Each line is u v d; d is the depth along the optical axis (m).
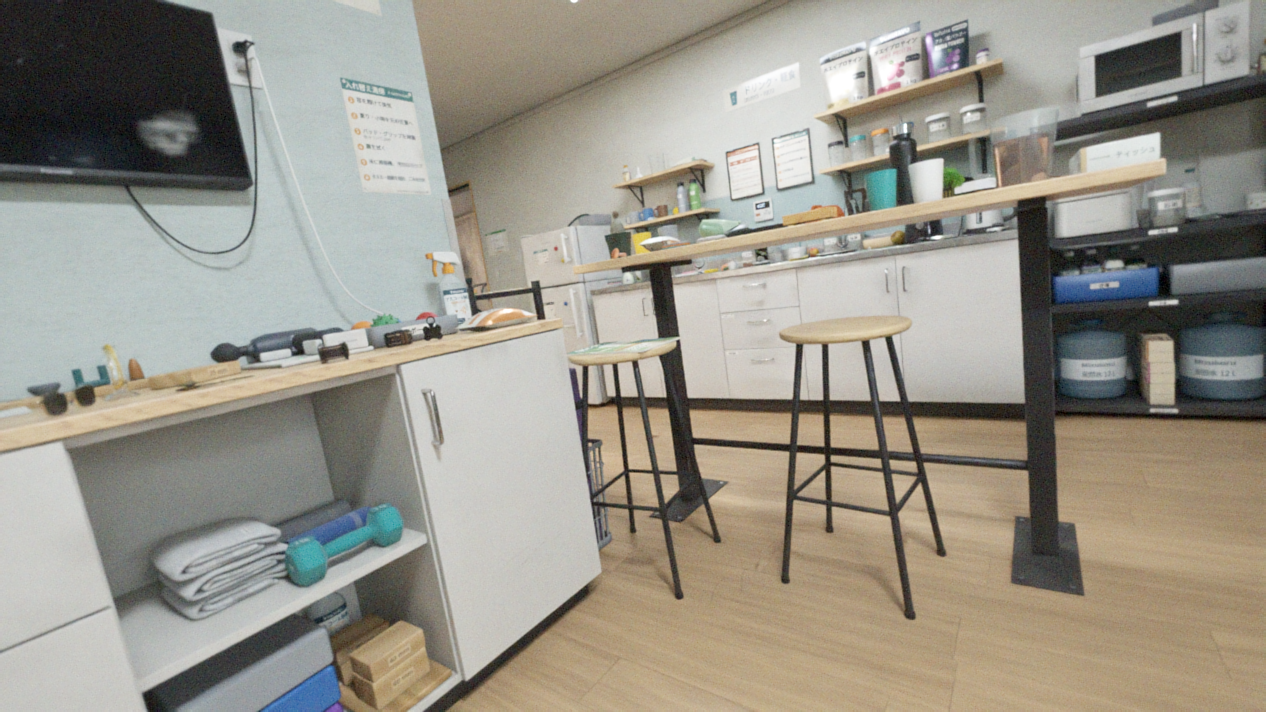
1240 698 0.939
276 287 1.286
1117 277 2.240
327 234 1.383
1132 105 2.059
